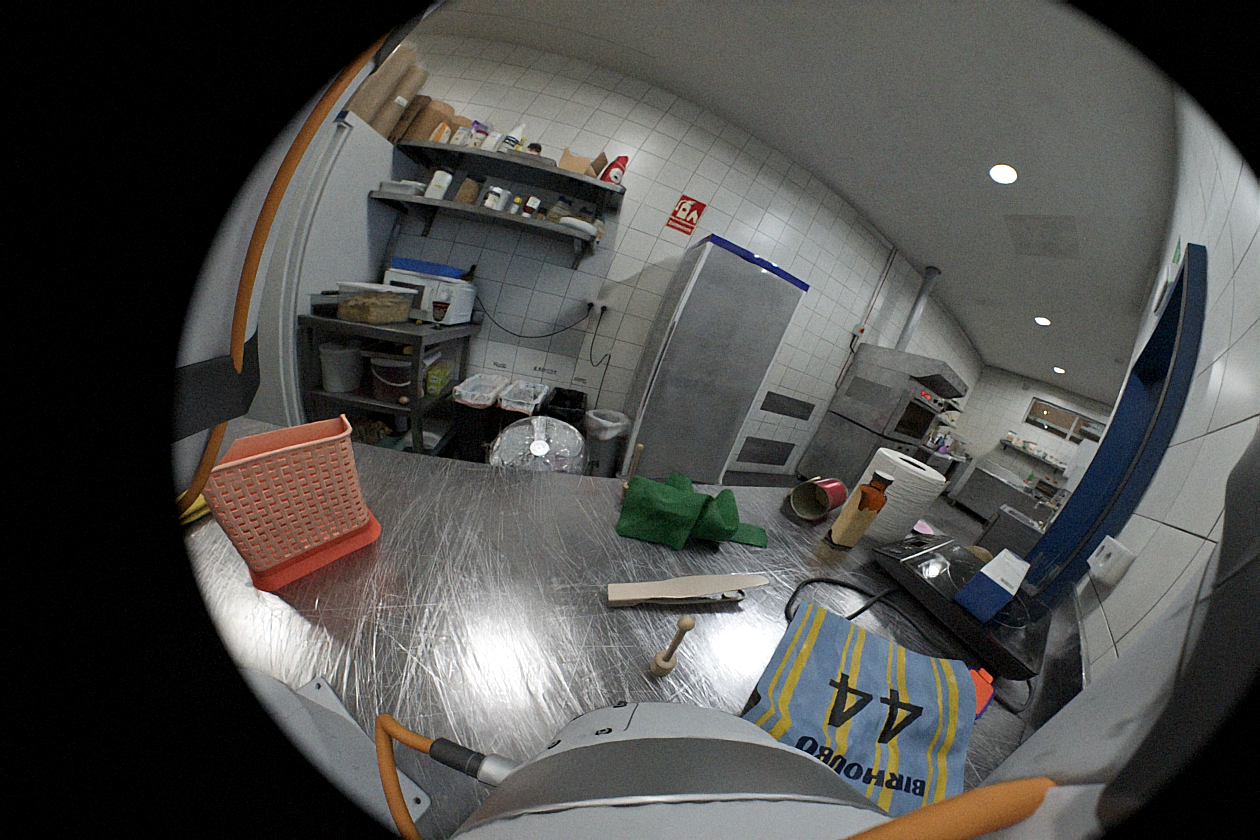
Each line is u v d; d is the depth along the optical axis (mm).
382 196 373
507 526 266
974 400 4668
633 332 1713
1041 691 172
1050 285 1512
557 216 1049
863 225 2019
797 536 499
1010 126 501
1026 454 3728
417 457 269
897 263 2423
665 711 53
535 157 689
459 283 871
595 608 224
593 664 166
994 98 397
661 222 1425
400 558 146
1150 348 553
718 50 534
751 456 2716
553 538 286
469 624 140
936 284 2665
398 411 712
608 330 1629
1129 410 769
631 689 157
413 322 766
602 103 793
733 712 162
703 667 203
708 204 1477
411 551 160
